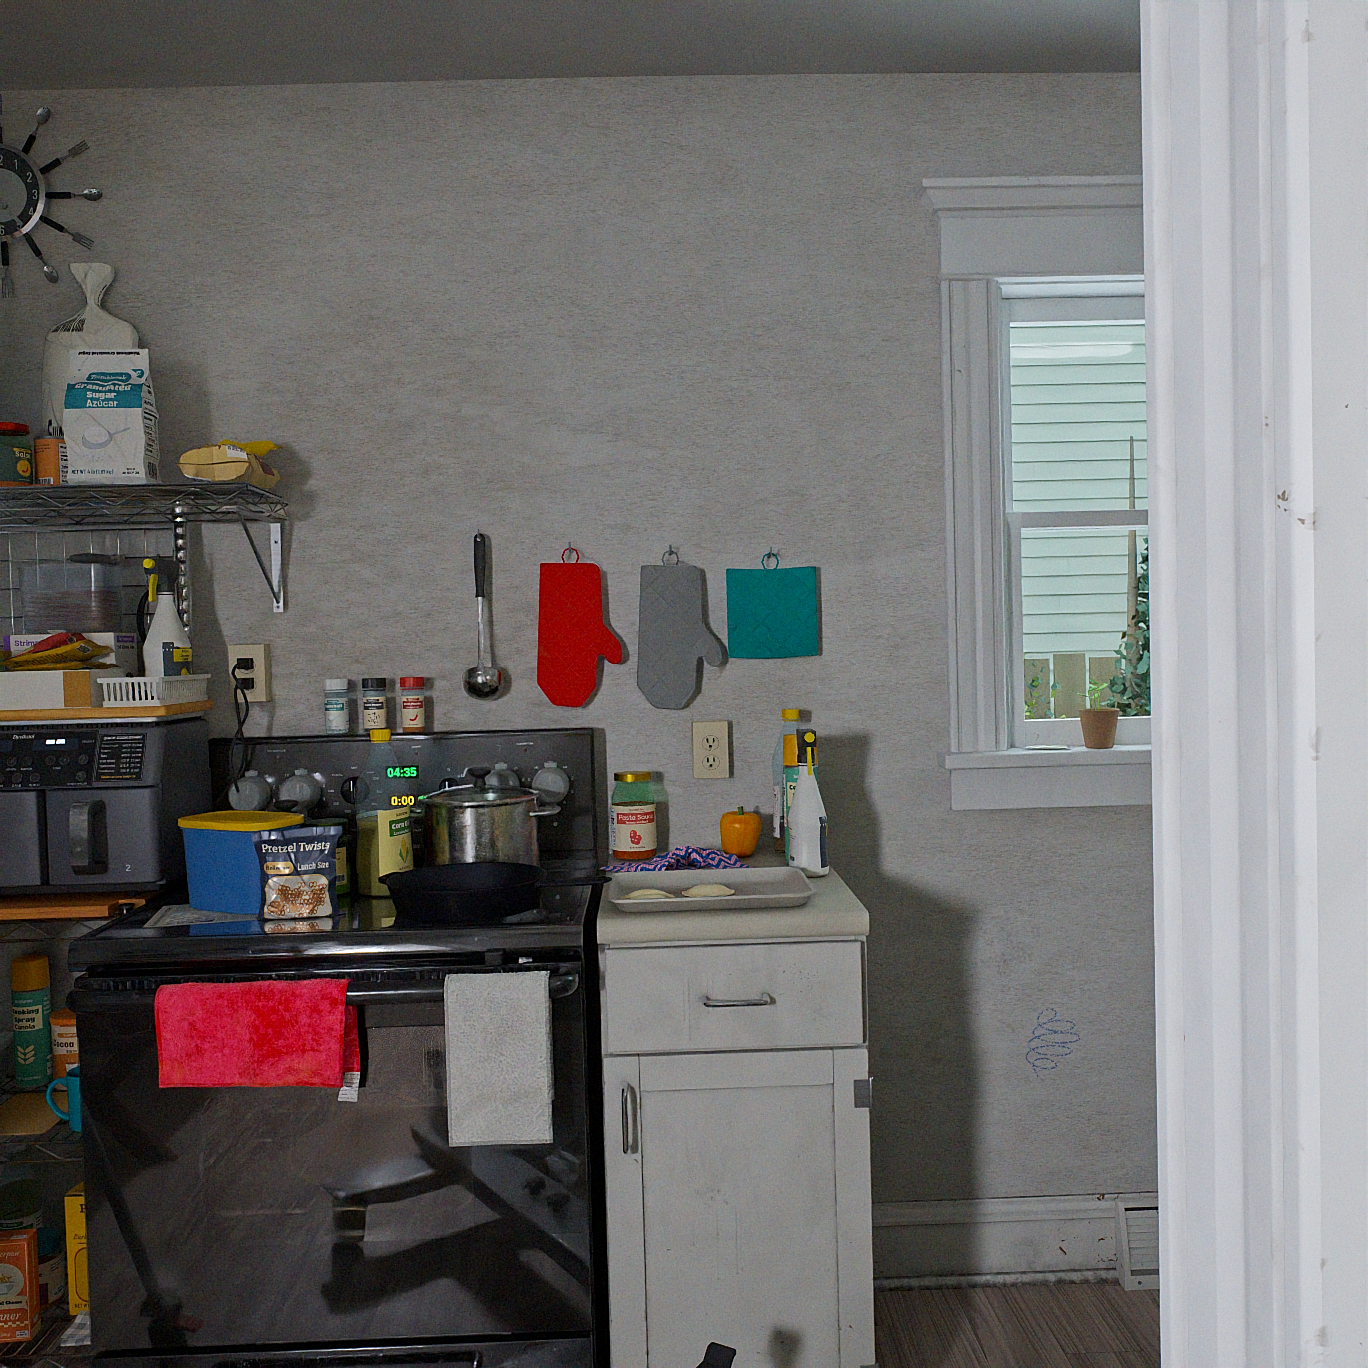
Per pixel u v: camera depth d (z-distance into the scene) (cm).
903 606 251.9
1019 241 248.1
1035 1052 255.4
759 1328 193.5
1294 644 35.3
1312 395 34.7
